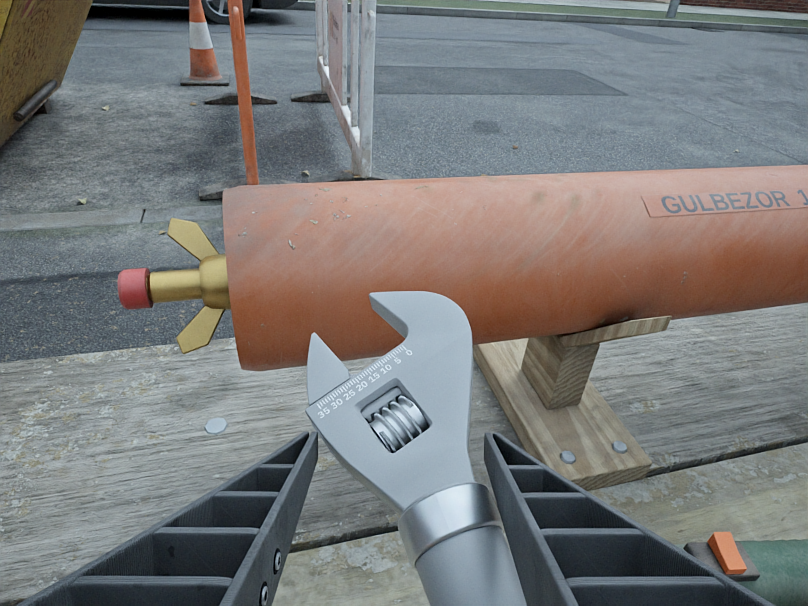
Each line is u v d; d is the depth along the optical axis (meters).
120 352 0.478
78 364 0.461
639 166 2.972
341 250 0.279
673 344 0.546
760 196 0.357
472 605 0.115
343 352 0.305
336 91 2.841
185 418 0.421
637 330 0.325
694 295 0.352
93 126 2.875
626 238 0.323
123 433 0.405
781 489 0.405
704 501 0.392
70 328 1.504
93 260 1.798
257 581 0.088
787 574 0.308
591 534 0.095
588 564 0.096
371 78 1.985
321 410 0.154
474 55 5.352
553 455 0.392
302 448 0.147
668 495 0.394
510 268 0.304
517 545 0.107
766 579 0.304
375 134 3.094
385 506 0.370
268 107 3.384
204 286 0.299
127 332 1.508
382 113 3.454
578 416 0.426
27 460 0.379
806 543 0.327
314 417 0.153
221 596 0.080
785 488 0.406
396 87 4.045
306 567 0.331
